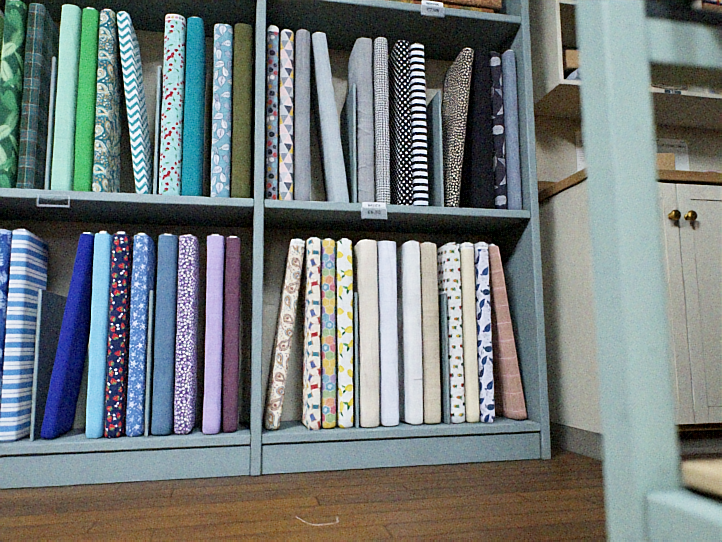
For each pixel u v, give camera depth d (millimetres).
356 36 1974
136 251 1606
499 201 1862
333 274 1717
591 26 490
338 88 2047
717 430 1819
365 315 1703
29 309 1566
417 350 1731
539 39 2101
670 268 1789
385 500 1293
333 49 2061
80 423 1739
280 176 1724
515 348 1820
